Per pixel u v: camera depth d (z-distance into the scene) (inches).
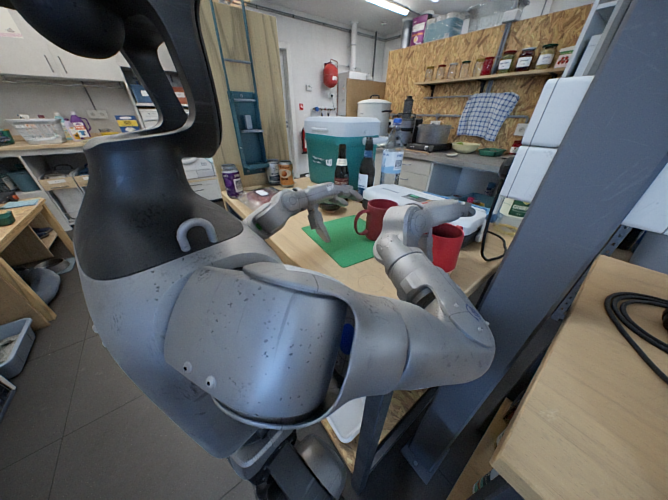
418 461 35.00
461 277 18.95
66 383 44.96
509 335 17.73
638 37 9.47
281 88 38.02
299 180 45.74
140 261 5.07
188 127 5.84
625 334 13.87
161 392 5.52
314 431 38.46
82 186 98.86
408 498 31.84
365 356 4.77
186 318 4.63
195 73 5.16
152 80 7.07
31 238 78.42
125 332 4.73
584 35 47.18
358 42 170.72
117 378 45.87
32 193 91.28
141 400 42.41
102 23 4.67
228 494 32.06
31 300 54.49
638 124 10.14
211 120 6.01
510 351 18.08
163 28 4.53
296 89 158.02
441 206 14.09
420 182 80.90
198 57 5.05
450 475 33.90
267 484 31.50
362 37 170.95
